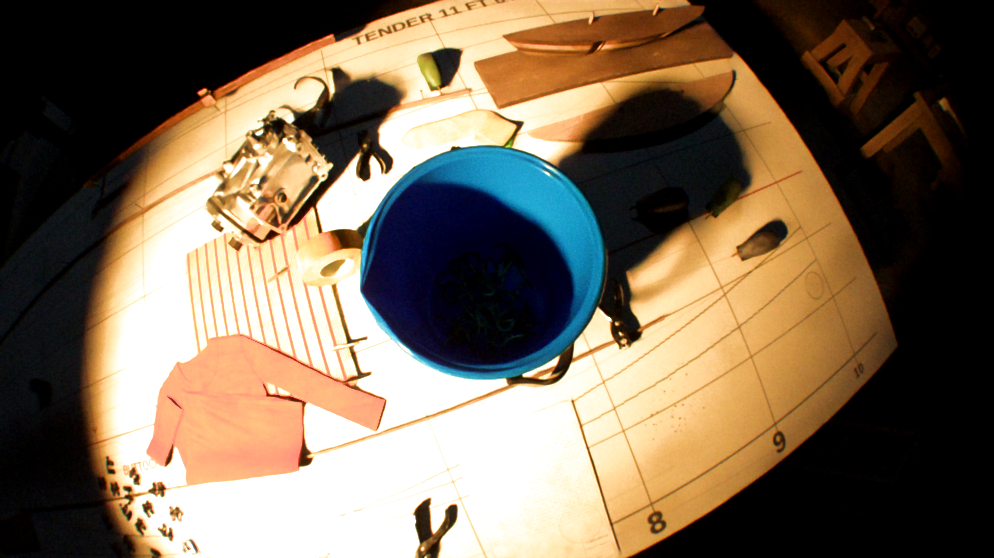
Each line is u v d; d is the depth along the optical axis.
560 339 0.388
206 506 0.563
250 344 0.647
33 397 0.611
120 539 0.518
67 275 0.719
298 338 0.654
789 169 0.737
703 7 0.774
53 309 0.690
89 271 0.718
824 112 1.675
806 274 0.664
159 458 0.571
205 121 0.827
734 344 0.632
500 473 0.585
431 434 0.609
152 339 0.663
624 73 0.795
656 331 0.646
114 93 1.603
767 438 0.576
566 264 0.534
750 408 0.596
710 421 0.595
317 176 0.701
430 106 0.794
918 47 1.844
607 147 0.753
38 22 1.056
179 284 0.697
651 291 0.667
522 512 0.565
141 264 0.716
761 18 2.001
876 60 1.238
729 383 0.612
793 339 0.627
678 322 0.649
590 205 0.426
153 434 0.590
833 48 1.395
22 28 0.976
